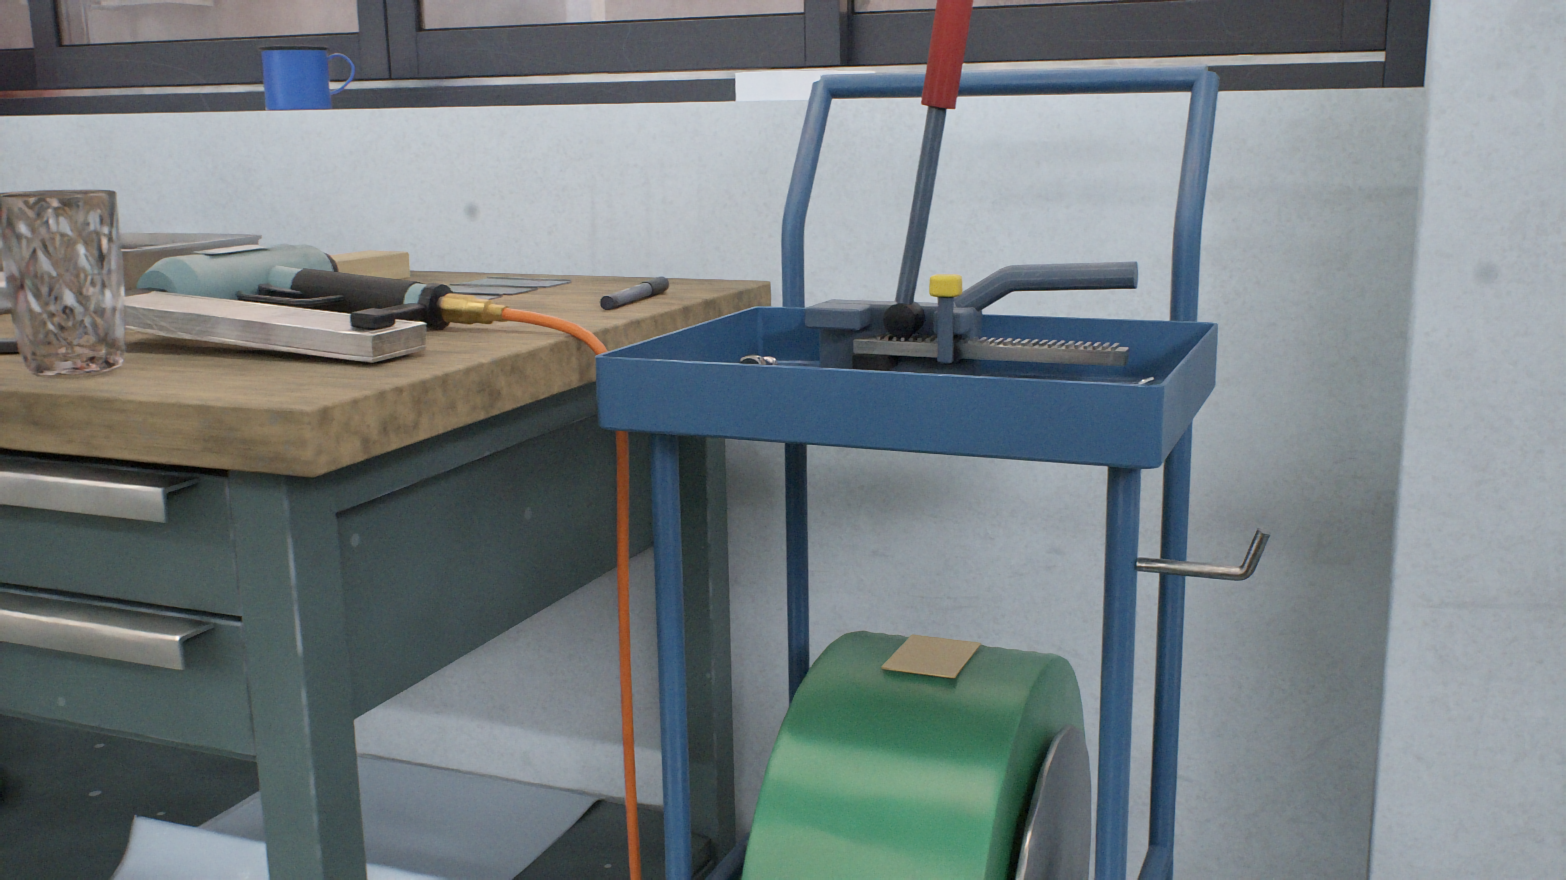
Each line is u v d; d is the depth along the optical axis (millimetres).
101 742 1995
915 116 1528
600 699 1833
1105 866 1030
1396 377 1404
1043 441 942
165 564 1049
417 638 1222
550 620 1837
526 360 1162
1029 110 1483
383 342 1088
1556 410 1209
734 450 1689
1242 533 1490
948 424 964
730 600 1733
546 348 1188
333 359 1124
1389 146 1365
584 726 1851
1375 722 1480
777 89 1616
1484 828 1300
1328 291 1411
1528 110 1171
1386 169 1370
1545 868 1288
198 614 1052
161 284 1243
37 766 1923
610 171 1675
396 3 2002
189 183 1908
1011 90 1282
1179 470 1214
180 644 1014
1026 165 1495
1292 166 1400
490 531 1311
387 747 1982
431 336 1234
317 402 953
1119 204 1468
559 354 1207
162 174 1922
